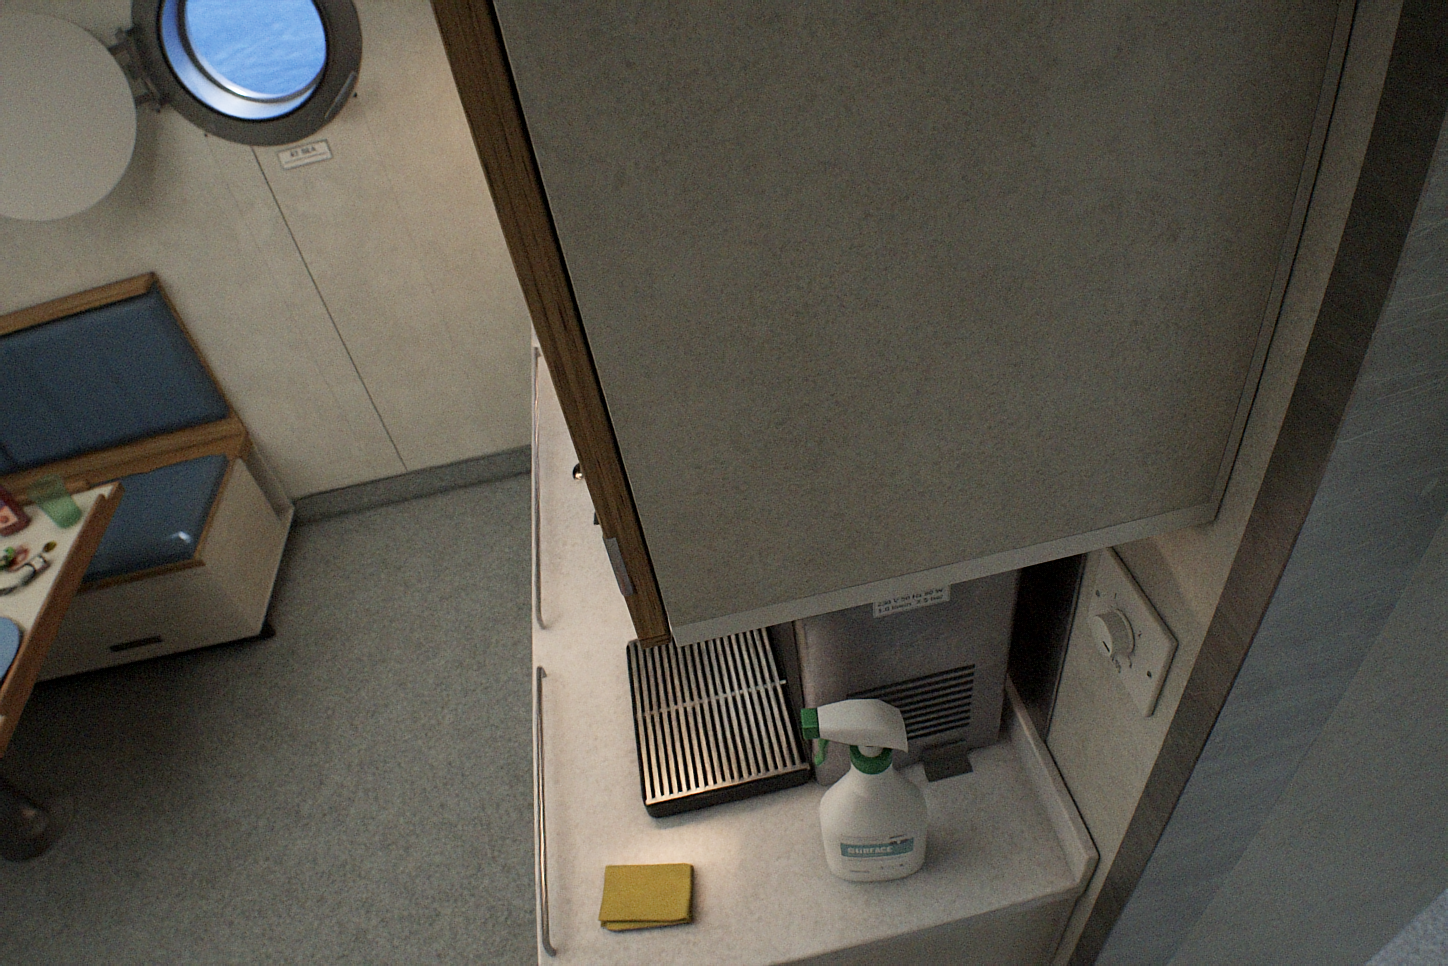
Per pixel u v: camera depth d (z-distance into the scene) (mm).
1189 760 582
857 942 821
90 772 2181
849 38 293
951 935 874
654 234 328
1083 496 467
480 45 276
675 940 845
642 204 320
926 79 307
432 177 2196
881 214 339
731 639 1072
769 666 1067
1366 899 1023
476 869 1865
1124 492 471
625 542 433
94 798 2117
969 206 343
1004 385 406
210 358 2400
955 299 371
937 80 308
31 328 2165
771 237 337
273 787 2086
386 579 2582
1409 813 830
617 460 398
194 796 2091
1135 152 339
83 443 2400
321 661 2375
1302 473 411
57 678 2433
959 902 834
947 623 788
